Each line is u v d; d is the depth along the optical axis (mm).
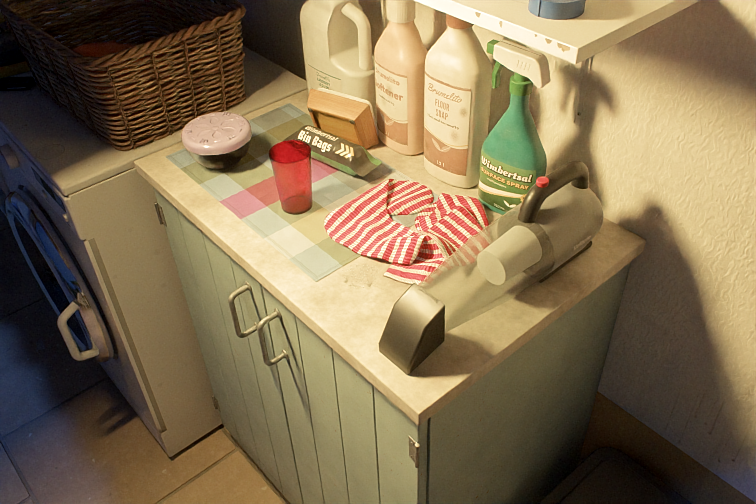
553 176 951
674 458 1255
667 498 1229
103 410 1928
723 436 1142
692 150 952
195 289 1412
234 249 1089
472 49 1050
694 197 983
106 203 1319
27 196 1548
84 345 1721
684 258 1042
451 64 1062
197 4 1466
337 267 1049
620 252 1056
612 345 1246
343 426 1113
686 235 1021
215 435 1856
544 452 1296
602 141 1061
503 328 948
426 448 948
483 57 1060
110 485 1754
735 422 1110
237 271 1167
